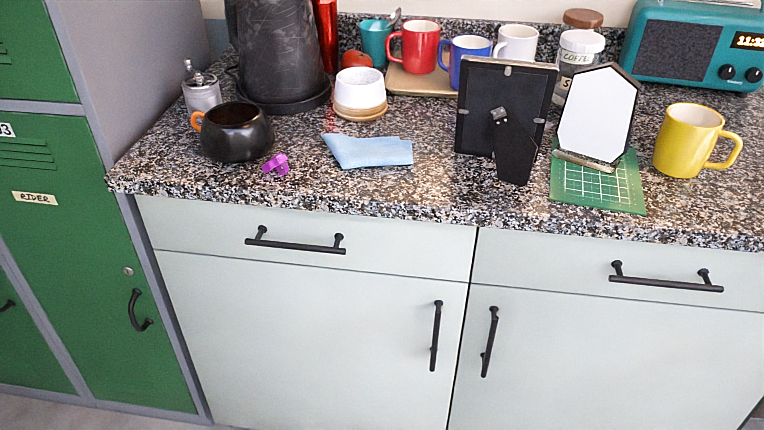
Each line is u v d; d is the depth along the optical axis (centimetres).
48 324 120.1
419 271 89.0
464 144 84.5
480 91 75.7
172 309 112.5
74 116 83.1
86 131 84.4
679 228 72.0
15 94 82.0
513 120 76.9
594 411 105.9
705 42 97.0
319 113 96.9
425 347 101.0
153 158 85.2
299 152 86.6
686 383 96.8
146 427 140.0
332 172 82.2
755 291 81.3
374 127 92.9
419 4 113.2
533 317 91.8
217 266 95.5
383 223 83.7
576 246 81.0
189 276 98.3
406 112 97.2
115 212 94.7
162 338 116.7
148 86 95.7
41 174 91.6
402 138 90.1
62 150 87.6
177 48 104.5
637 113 97.4
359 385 111.9
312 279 93.9
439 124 93.8
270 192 78.4
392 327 98.8
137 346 120.1
